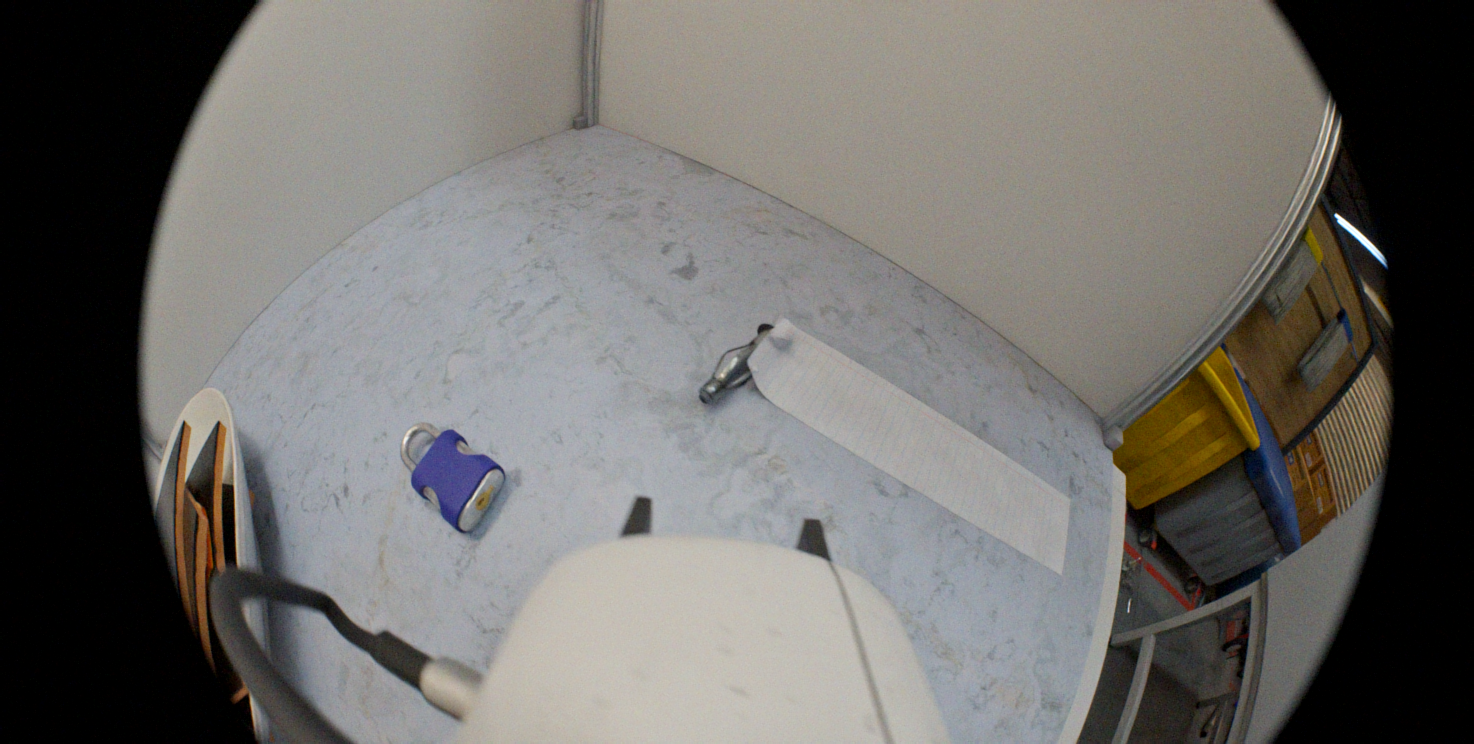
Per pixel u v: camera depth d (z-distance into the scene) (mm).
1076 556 216
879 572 195
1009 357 338
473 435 192
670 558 52
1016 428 283
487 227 308
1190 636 755
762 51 311
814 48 284
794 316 306
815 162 368
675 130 440
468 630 127
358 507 137
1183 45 81
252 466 98
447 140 326
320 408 157
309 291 208
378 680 83
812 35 275
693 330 276
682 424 230
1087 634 175
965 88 237
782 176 401
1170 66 104
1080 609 188
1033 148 234
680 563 51
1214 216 143
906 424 262
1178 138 136
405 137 268
